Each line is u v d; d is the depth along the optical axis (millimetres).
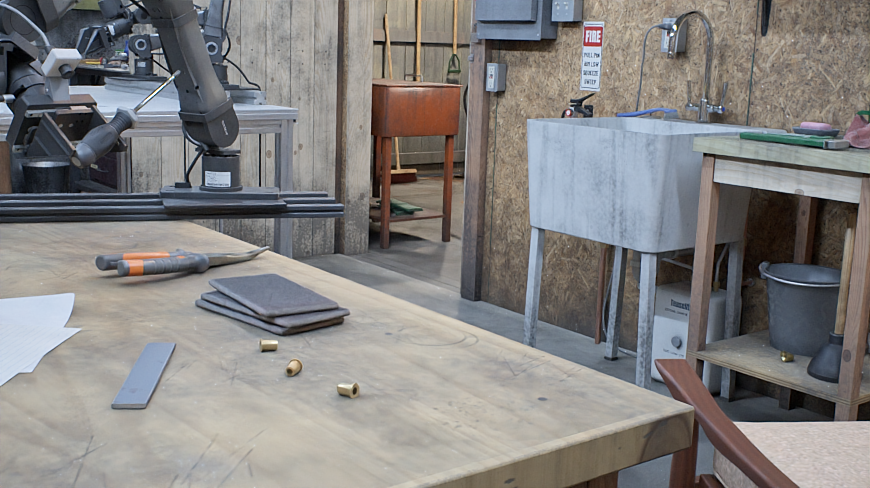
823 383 2596
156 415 763
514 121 4142
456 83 8534
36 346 915
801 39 3090
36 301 1034
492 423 771
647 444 793
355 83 5111
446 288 4624
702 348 2847
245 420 759
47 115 1246
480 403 813
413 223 6276
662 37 3441
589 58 3783
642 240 2901
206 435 728
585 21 3784
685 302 3273
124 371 860
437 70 8390
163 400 795
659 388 3347
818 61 3052
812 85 3075
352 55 5072
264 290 1057
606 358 3636
